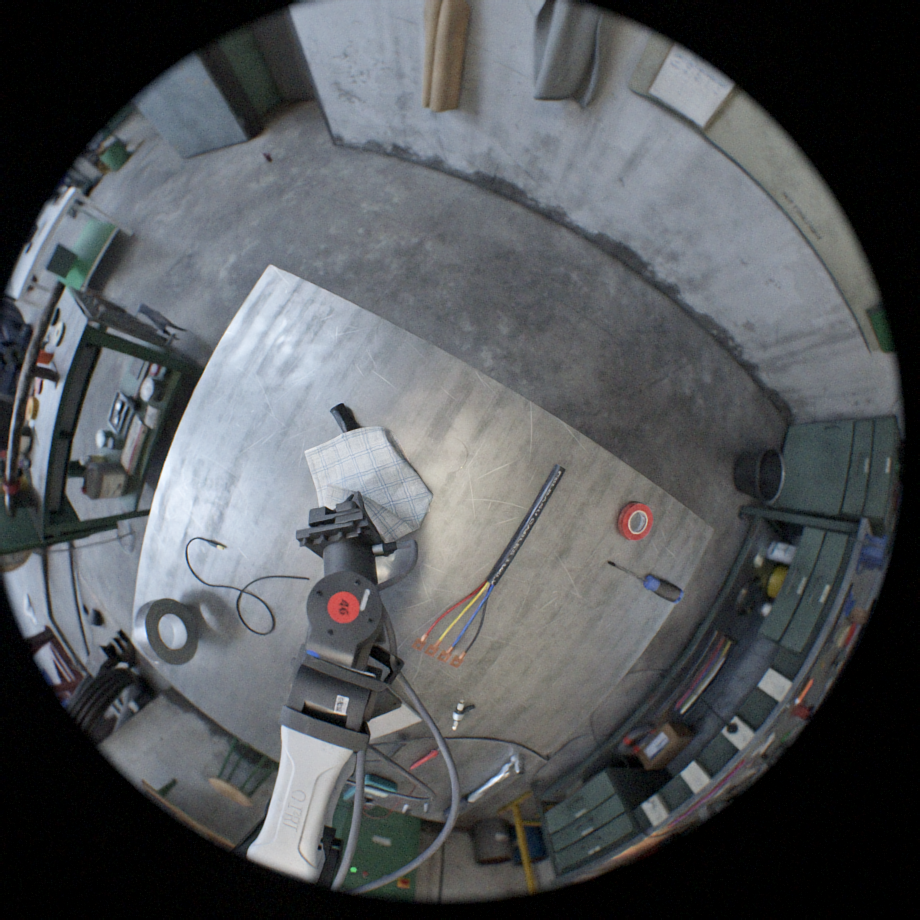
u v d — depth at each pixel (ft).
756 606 3.597
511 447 1.599
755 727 1.481
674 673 3.609
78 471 3.239
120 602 4.334
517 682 1.548
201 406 1.626
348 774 0.919
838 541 1.817
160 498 1.608
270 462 1.608
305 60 2.251
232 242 4.570
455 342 4.442
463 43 1.671
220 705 1.547
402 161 4.590
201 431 1.620
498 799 4.091
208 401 1.626
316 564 1.586
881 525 1.260
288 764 0.475
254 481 1.606
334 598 0.663
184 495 1.607
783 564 3.588
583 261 4.476
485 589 1.573
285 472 1.606
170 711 3.583
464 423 1.605
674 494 4.326
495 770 1.513
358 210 4.550
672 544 1.567
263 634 1.557
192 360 4.488
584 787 3.066
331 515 0.956
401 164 4.586
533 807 4.053
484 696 1.546
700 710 3.518
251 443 1.613
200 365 4.482
